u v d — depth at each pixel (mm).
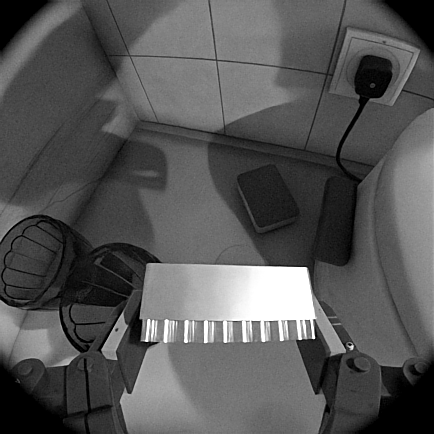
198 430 247
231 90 349
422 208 117
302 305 80
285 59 277
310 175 384
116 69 383
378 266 143
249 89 337
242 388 264
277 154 411
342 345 70
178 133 462
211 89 360
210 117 417
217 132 446
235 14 248
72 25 285
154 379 278
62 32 275
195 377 275
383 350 145
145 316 72
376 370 58
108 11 286
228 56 301
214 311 75
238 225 359
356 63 241
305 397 250
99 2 275
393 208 130
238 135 433
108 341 73
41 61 264
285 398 253
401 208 126
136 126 487
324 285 237
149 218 384
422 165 128
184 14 266
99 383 57
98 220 394
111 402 52
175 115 443
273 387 260
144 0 261
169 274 79
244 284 81
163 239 364
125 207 399
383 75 219
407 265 115
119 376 71
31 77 259
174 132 465
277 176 353
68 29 282
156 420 255
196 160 426
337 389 55
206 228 364
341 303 194
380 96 240
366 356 64
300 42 252
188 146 443
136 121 488
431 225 111
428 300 103
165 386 273
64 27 274
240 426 244
